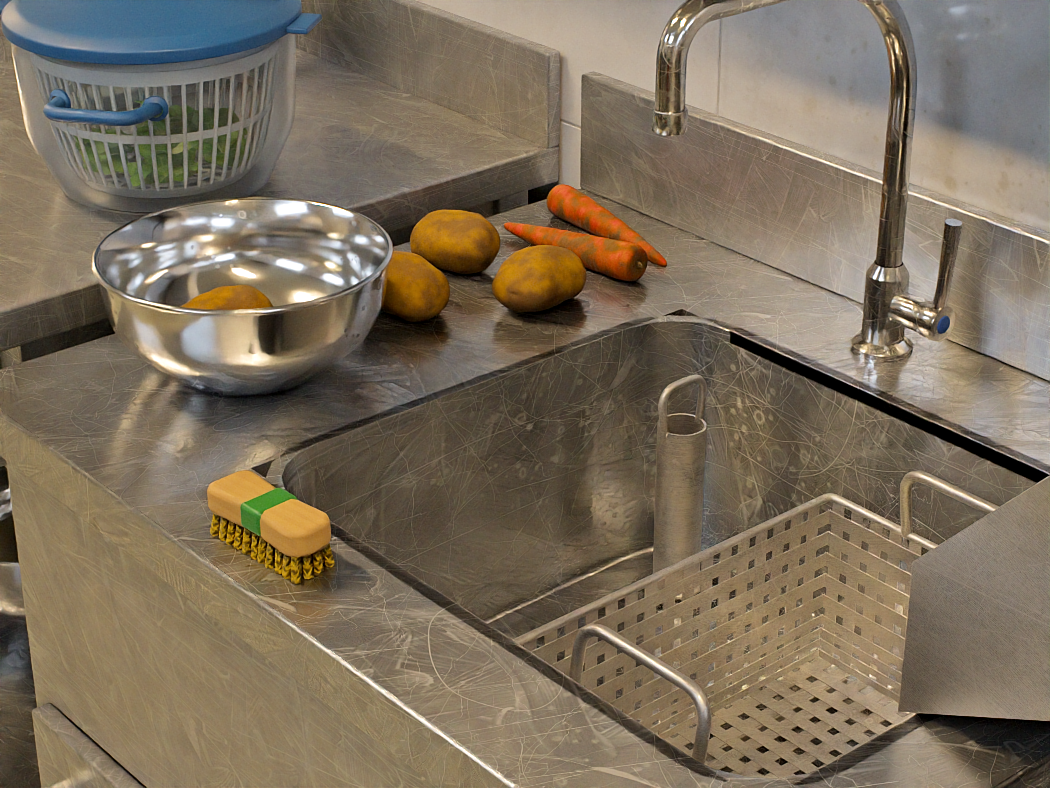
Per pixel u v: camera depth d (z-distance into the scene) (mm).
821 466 1776
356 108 2247
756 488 1849
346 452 1652
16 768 2328
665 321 1833
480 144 2147
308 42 2416
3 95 2286
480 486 1765
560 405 1796
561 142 2150
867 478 1738
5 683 2476
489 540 1796
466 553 1783
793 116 1885
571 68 2103
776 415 1801
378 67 2323
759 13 1880
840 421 1742
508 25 2160
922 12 1736
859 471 1742
